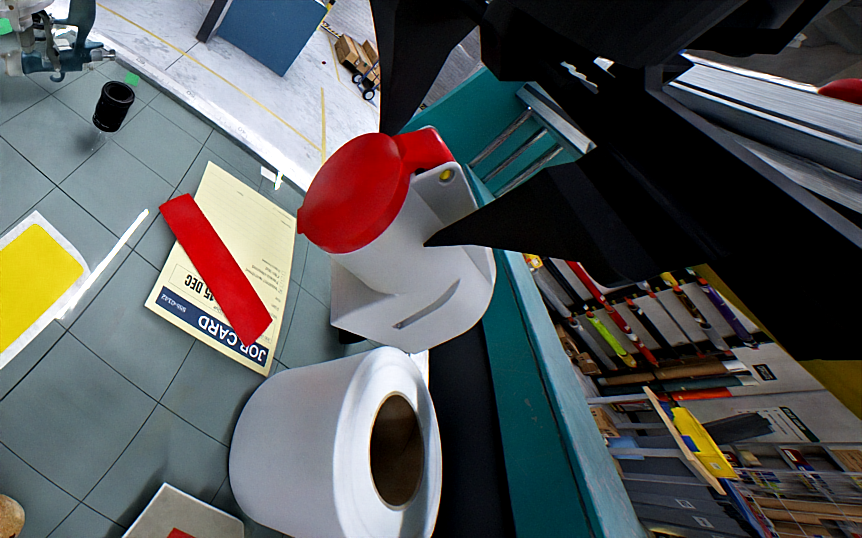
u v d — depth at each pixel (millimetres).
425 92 85
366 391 98
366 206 89
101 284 249
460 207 63
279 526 73
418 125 276
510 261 90
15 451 145
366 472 60
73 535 100
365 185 95
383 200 82
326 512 54
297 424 113
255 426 142
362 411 89
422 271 73
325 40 4528
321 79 3039
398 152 85
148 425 168
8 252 233
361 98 3100
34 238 246
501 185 180
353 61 3609
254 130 1953
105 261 265
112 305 237
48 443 152
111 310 234
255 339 214
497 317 78
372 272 90
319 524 52
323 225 110
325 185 124
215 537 86
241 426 154
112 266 263
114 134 349
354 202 97
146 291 250
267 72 2683
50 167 327
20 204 290
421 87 84
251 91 2325
